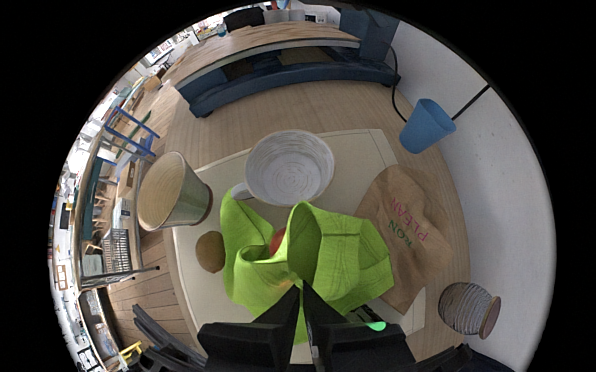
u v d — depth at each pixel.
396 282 0.191
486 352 0.123
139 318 0.205
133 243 0.800
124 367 0.569
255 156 0.171
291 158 0.204
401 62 0.130
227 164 0.213
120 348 1.029
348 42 0.089
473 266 0.212
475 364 0.133
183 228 0.216
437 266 0.157
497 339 0.102
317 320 0.071
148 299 1.040
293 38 0.081
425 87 0.139
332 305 0.202
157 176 0.145
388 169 0.202
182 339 1.034
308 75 0.177
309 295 0.096
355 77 0.182
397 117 0.205
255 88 0.186
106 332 0.759
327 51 0.177
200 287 0.217
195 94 0.163
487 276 0.168
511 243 0.096
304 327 0.194
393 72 0.153
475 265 0.205
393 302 0.186
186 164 0.129
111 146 1.030
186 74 0.086
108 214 1.059
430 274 0.173
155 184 0.149
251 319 0.216
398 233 0.206
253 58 0.151
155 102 1.019
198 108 0.177
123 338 1.090
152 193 0.150
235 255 0.190
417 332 0.211
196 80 0.128
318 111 0.209
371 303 0.212
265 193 0.192
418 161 0.206
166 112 1.011
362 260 0.167
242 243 0.193
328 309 0.080
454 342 0.208
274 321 0.069
